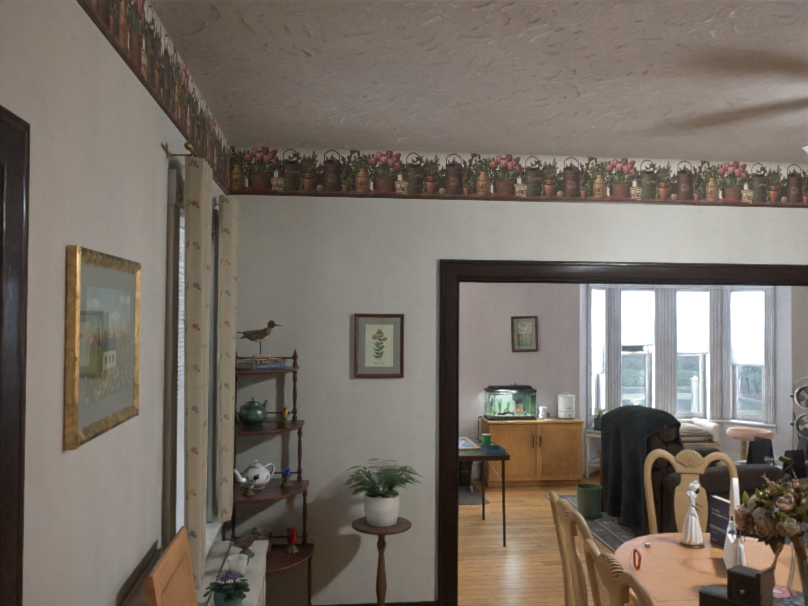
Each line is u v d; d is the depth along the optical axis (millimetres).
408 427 4107
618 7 2187
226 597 2587
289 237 4055
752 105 3192
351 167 4099
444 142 3916
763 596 2345
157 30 2271
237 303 4018
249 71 2788
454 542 4104
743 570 2420
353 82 2912
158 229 2312
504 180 4192
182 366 2819
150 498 2236
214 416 3403
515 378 8058
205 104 3192
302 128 3641
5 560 1169
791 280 4356
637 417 5547
